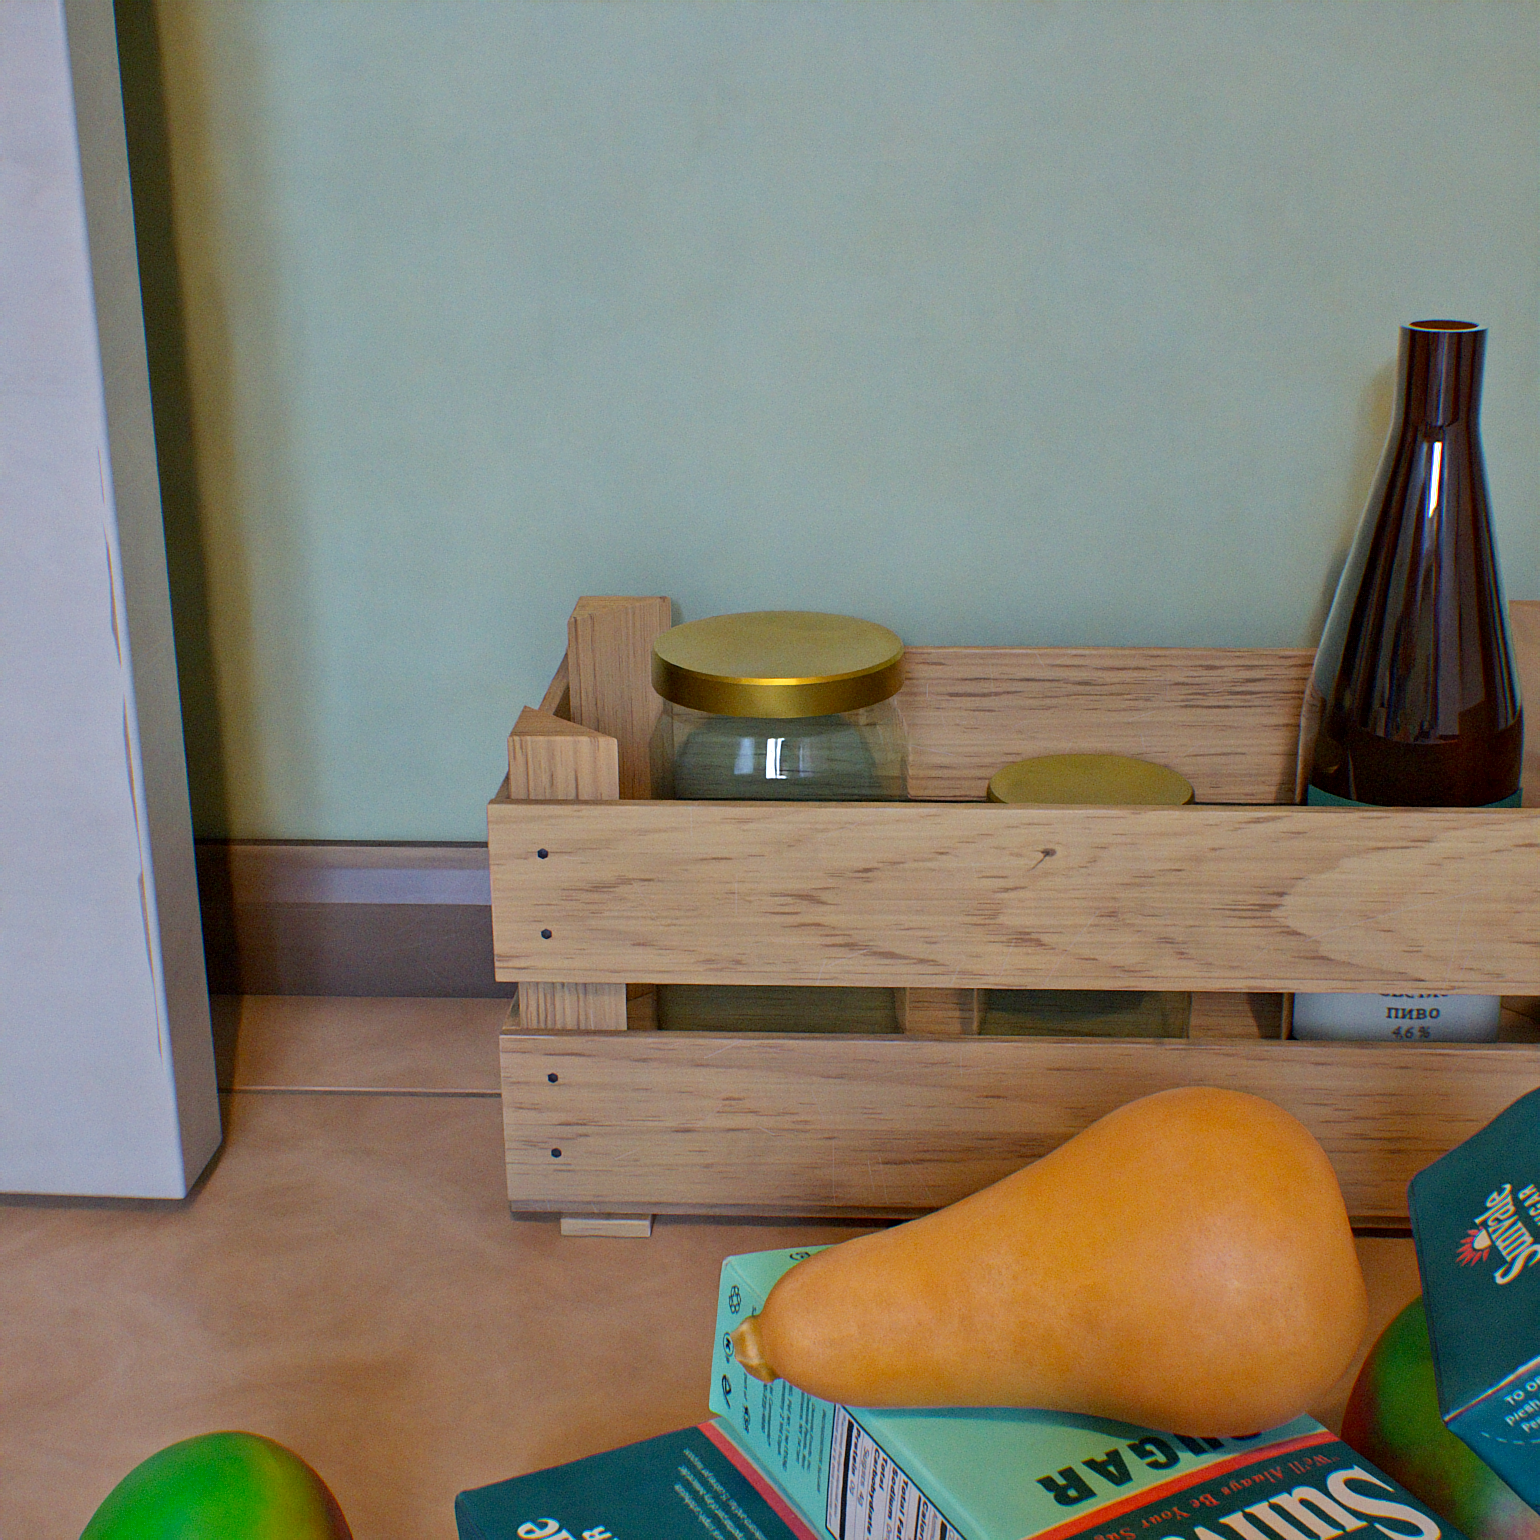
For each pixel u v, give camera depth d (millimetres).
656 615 841
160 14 813
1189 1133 458
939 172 815
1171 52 798
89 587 685
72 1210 761
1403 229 812
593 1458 570
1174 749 851
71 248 654
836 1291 472
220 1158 793
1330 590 854
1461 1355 446
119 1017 730
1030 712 850
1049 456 844
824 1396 478
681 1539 535
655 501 858
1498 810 683
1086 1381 461
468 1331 693
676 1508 547
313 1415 654
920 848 694
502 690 884
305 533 869
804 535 859
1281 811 685
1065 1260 456
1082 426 840
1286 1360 449
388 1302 708
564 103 814
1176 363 831
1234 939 697
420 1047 871
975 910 699
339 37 812
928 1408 485
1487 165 804
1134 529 851
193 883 751
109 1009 729
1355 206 811
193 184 831
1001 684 847
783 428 847
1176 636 863
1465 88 796
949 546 857
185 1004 746
